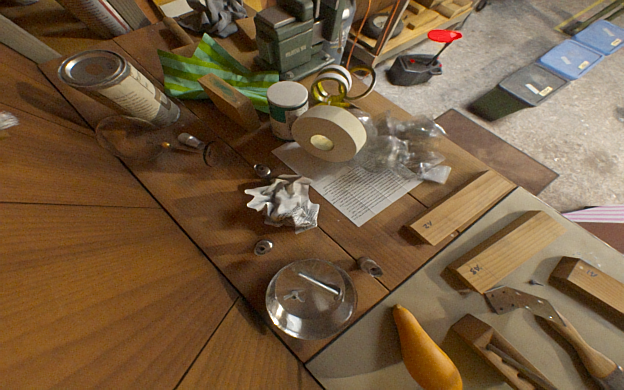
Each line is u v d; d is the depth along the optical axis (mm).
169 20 416
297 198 286
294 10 298
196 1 431
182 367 144
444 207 306
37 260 131
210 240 298
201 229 303
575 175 1369
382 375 250
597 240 314
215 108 378
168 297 185
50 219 161
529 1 2014
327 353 256
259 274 285
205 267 271
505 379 236
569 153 1427
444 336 266
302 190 324
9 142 194
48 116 286
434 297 281
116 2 409
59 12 525
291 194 306
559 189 1331
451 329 269
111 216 216
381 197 327
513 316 276
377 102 394
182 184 326
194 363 153
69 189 202
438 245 305
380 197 327
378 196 327
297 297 256
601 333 272
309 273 276
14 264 120
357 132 228
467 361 257
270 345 240
